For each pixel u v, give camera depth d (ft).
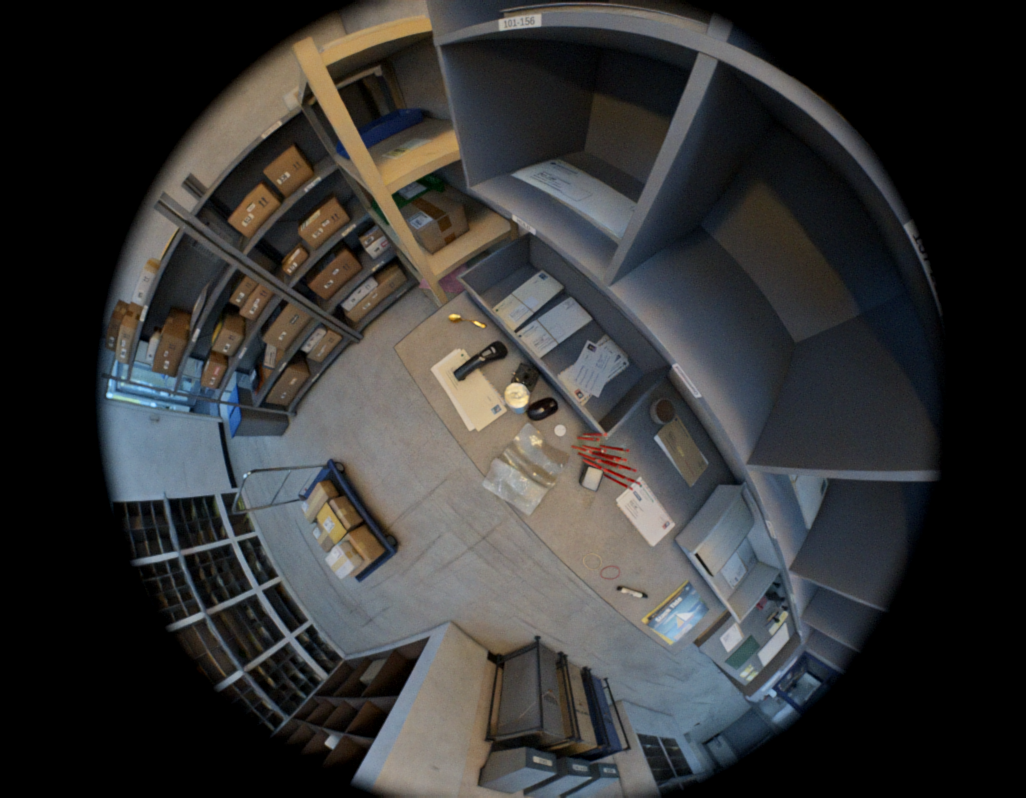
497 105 0.515
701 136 0.196
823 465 0.283
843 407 0.284
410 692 1.666
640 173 0.883
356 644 3.631
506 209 0.857
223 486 3.926
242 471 4.777
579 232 0.819
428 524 4.636
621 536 1.888
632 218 0.462
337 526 3.467
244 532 3.940
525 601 4.220
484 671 3.069
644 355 1.994
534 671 2.895
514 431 2.106
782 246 0.513
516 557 4.472
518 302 2.234
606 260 0.788
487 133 0.644
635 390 1.995
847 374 0.301
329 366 5.432
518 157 0.864
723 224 0.731
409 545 4.522
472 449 2.082
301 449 4.975
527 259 2.377
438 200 2.054
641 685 3.167
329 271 3.468
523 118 0.632
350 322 5.239
